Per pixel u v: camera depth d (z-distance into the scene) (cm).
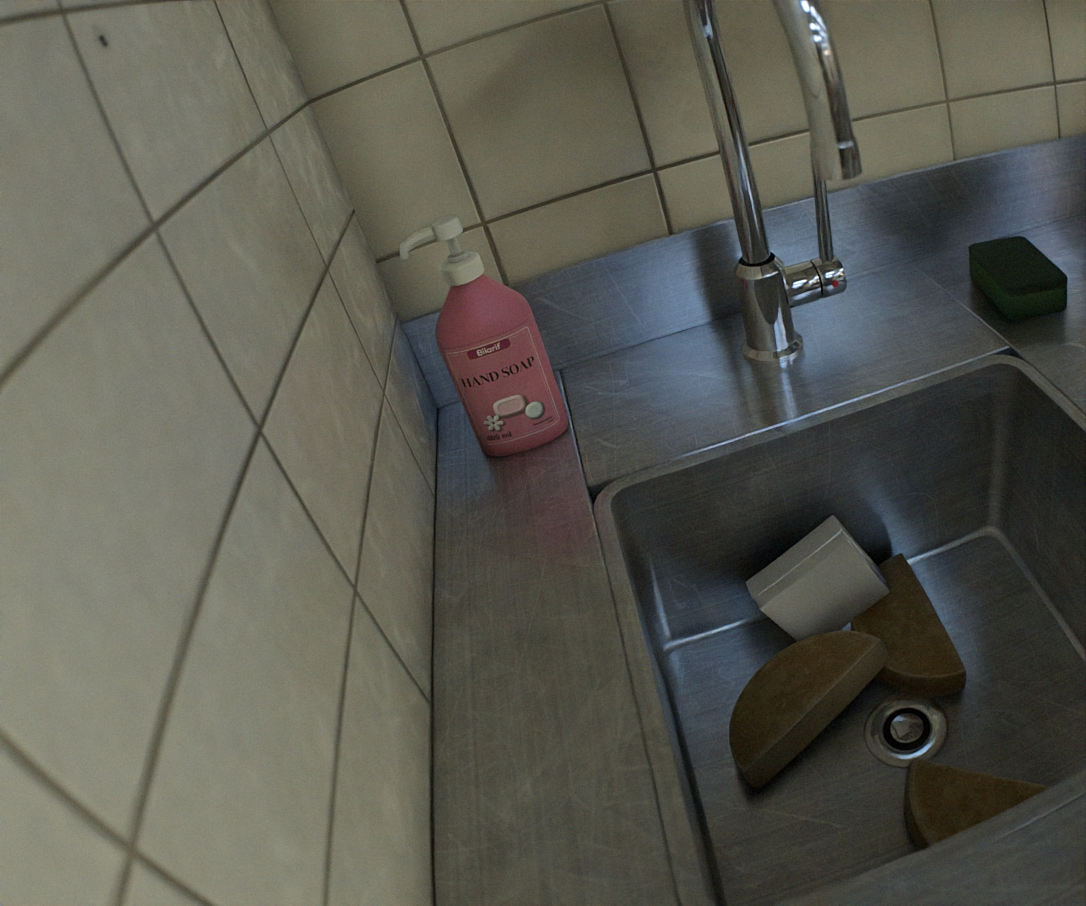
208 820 19.3
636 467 55.0
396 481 50.9
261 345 35.0
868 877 26.7
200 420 27.2
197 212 31.2
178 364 26.5
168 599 21.7
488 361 56.5
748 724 51.3
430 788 38.1
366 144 58.0
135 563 20.6
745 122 58.9
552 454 59.6
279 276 39.8
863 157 60.8
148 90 28.2
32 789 13.2
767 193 62.5
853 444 53.7
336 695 31.3
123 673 18.2
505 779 37.4
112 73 25.1
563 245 64.1
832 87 31.4
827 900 26.6
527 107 57.4
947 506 58.1
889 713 50.3
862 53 55.5
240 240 35.5
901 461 55.0
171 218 28.5
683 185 61.8
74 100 22.1
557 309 66.7
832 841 44.0
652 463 54.8
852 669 49.5
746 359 61.5
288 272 41.4
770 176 61.6
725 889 44.0
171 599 21.9
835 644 52.2
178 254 28.5
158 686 19.6
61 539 17.4
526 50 54.8
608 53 55.3
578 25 53.9
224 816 20.2
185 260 29.0
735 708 53.3
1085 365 46.3
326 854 25.1
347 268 54.0
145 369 24.1
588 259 65.0
